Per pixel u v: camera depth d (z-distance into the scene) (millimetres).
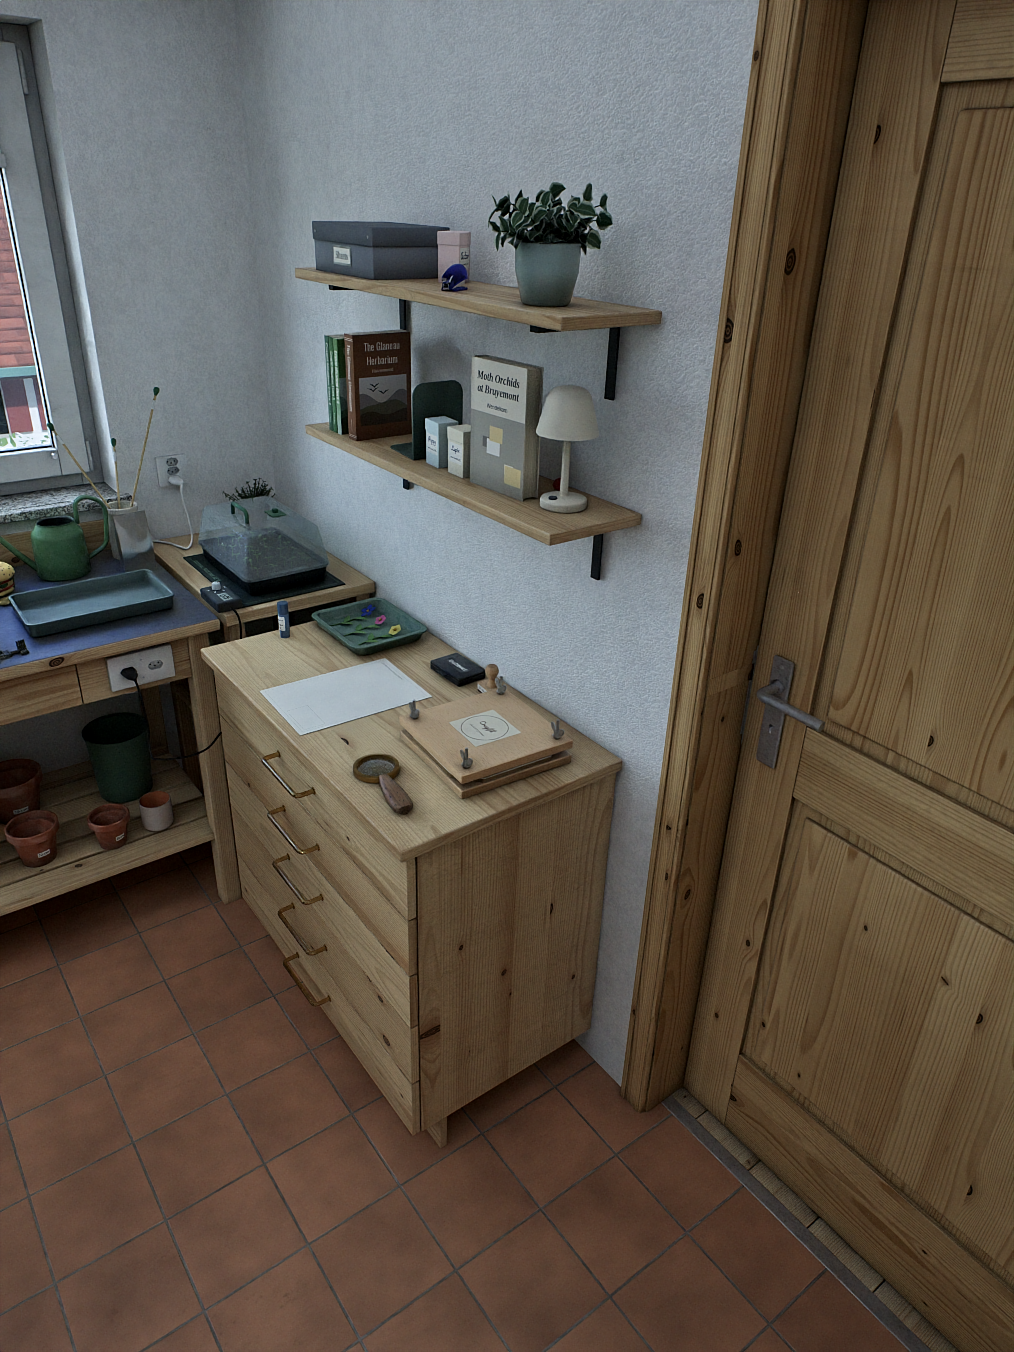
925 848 1415
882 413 1306
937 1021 1481
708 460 1406
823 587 1445
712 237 1316
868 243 1249
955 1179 1531
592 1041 2130
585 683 1814
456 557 2079
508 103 1581
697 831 1701
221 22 2261
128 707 2800
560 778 1705
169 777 2683
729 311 1308
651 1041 1920
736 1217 1823
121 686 2132
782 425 1397
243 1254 1733
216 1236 1761
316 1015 2234
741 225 1257
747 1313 1667
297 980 2108
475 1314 1652
